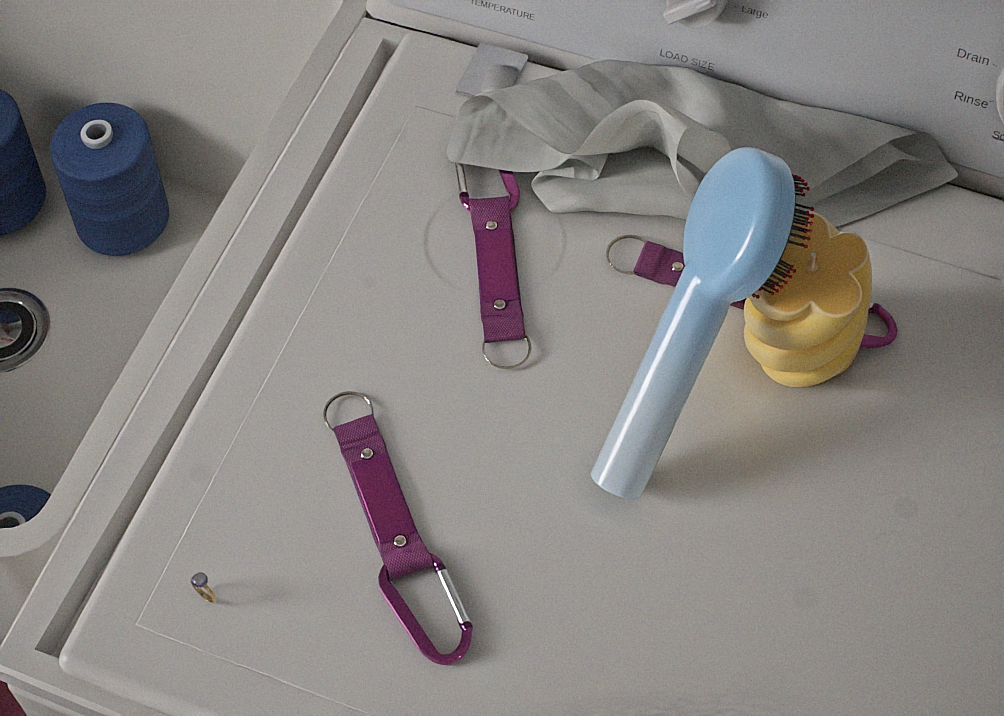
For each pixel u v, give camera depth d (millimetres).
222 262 1119
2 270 1585
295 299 1088
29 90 1601
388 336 1070
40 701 997
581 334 1067
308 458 1026
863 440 1022
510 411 1039
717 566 981
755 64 1141
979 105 1098
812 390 1041
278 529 1001
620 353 1059
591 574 981
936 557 980
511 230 1105
